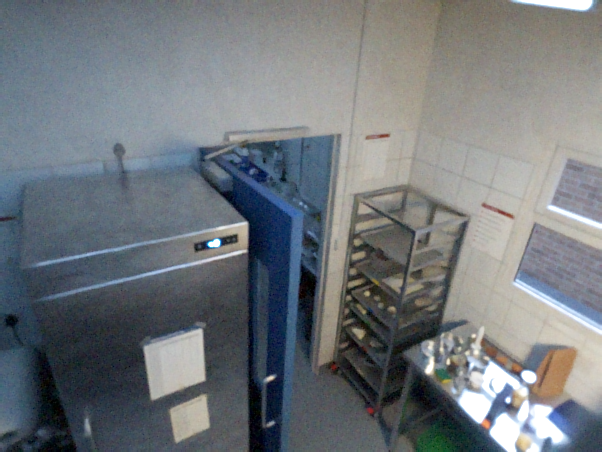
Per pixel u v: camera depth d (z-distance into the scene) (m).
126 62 1.640
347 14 2.059
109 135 1.722
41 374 1.756
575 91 1.827
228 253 1.418
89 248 1.185
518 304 2.276
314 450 2.691
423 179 2.710
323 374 3.284
